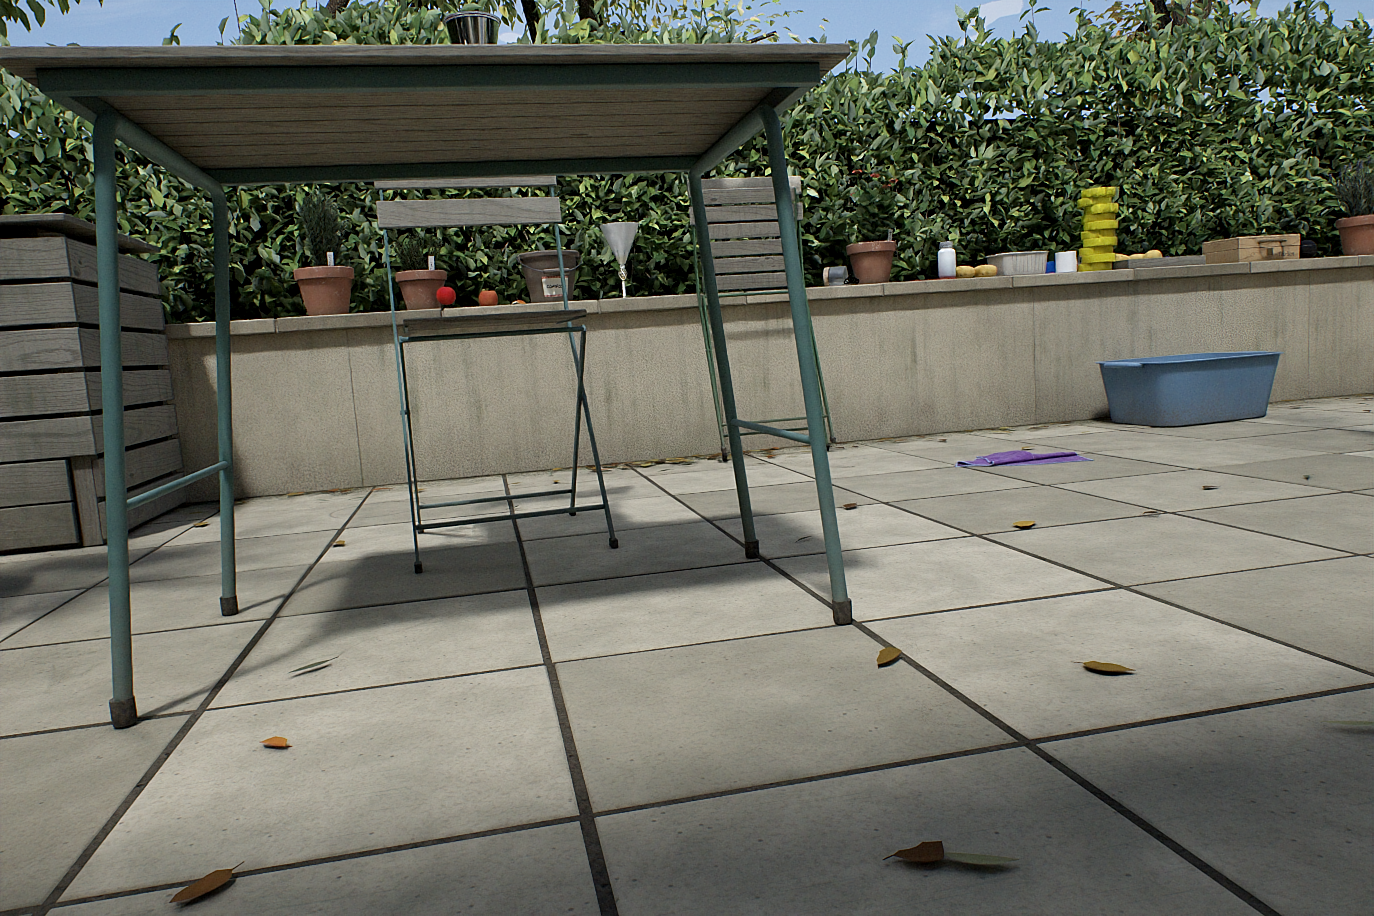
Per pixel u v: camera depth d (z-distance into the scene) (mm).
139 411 2566
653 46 1063
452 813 812
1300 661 1026
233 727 1047
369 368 3014
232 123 1226
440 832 781
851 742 899
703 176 3734
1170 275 3549
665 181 3706
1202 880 646
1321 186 4144
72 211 3288
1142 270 3522
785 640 1217
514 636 1319
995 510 1969
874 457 2922
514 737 966
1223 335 3658
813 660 1134
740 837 741
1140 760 824
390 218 2029
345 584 1697
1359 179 3803
